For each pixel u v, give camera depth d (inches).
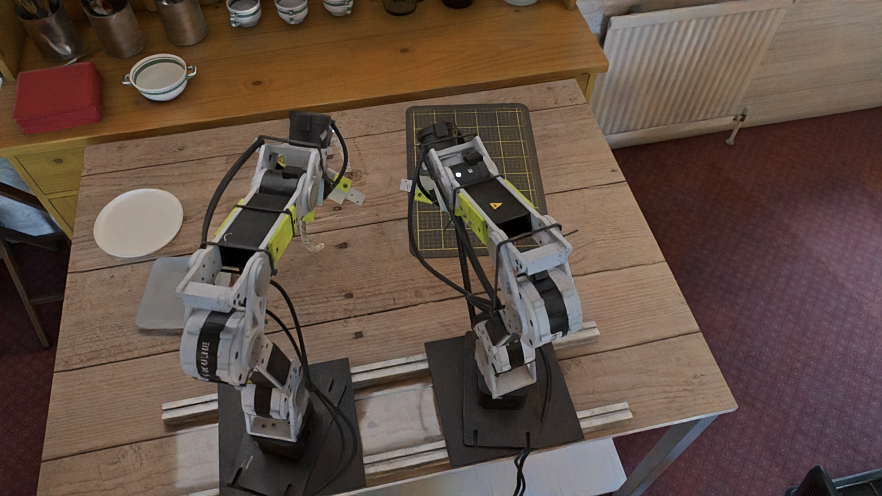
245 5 69.89
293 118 36.78
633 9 85.68
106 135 60.11
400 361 45.60
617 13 86.06
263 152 34.84
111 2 65.04
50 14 62.22
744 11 86.39
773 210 101.44
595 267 51.85
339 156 58.42
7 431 79.64
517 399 41.60
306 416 39.93
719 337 88.45
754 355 86.95
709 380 46.38
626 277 51.34
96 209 54.56
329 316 48.96
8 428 79.86
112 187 55.97
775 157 108.01
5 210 90.29
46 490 41.40
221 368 28.37
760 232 98.91
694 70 93.76
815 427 81.30
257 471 40.48
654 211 101.00
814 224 99.94
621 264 52.05
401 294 50.16
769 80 103.45
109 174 56.82
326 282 50.70
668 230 98.90
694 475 77.69
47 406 81.55
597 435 43.95
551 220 30.81
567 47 68.13
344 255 52.20
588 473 68.73
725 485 77.06
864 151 109.08
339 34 68.87
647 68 91.28
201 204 55.02
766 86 104.48
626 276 51.40
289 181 34.10
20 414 80.91
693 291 92.65
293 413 37.55
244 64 65.87
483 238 32.43
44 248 95.41
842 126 112.46
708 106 100.95
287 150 35.55
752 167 106.64
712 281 93.67
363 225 53.97
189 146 58.88
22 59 65.85
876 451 79.64
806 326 89.60
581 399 45.42
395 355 47.17
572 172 57.69
